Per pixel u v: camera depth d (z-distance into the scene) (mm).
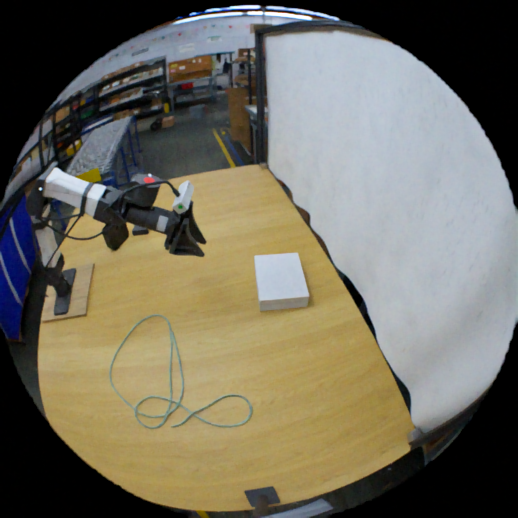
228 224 969
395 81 334
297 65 694
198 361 614
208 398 548
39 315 1666
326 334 659
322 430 486
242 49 7424
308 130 788
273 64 870
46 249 583
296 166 965
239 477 408
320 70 582
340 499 812
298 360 613
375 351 615
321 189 804
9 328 1126
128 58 6105
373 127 482
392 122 408
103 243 925
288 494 368
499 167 172
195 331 673
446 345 386
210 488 380
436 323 406
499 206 211
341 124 588
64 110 3173
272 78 934
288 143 993
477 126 185
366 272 684
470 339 322
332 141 652
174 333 668
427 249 430
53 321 667
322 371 590
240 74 8377
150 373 585
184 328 679
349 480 376
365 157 549
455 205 329
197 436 480
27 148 1924
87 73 5433
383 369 577
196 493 363
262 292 701
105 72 6121
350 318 689
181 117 5333
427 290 436
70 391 509
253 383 576
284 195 1097
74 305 705
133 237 940
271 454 451
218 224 971
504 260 221
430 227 412
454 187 320
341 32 363
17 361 1232
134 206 572
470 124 207
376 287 647
